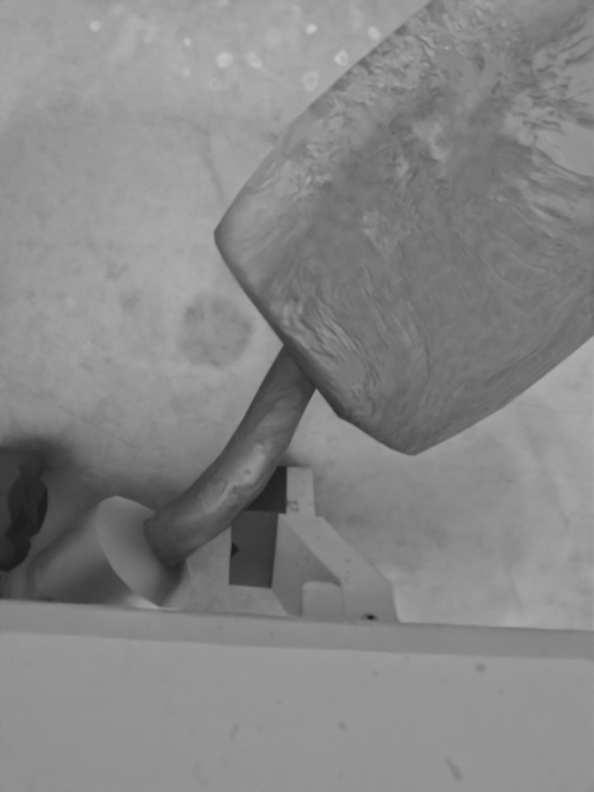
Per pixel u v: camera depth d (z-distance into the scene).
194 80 0.125
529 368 0.118
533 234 0.098
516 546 0.138
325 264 0.096
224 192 0.128
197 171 0.128
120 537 0.105
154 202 0.128
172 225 0.129
